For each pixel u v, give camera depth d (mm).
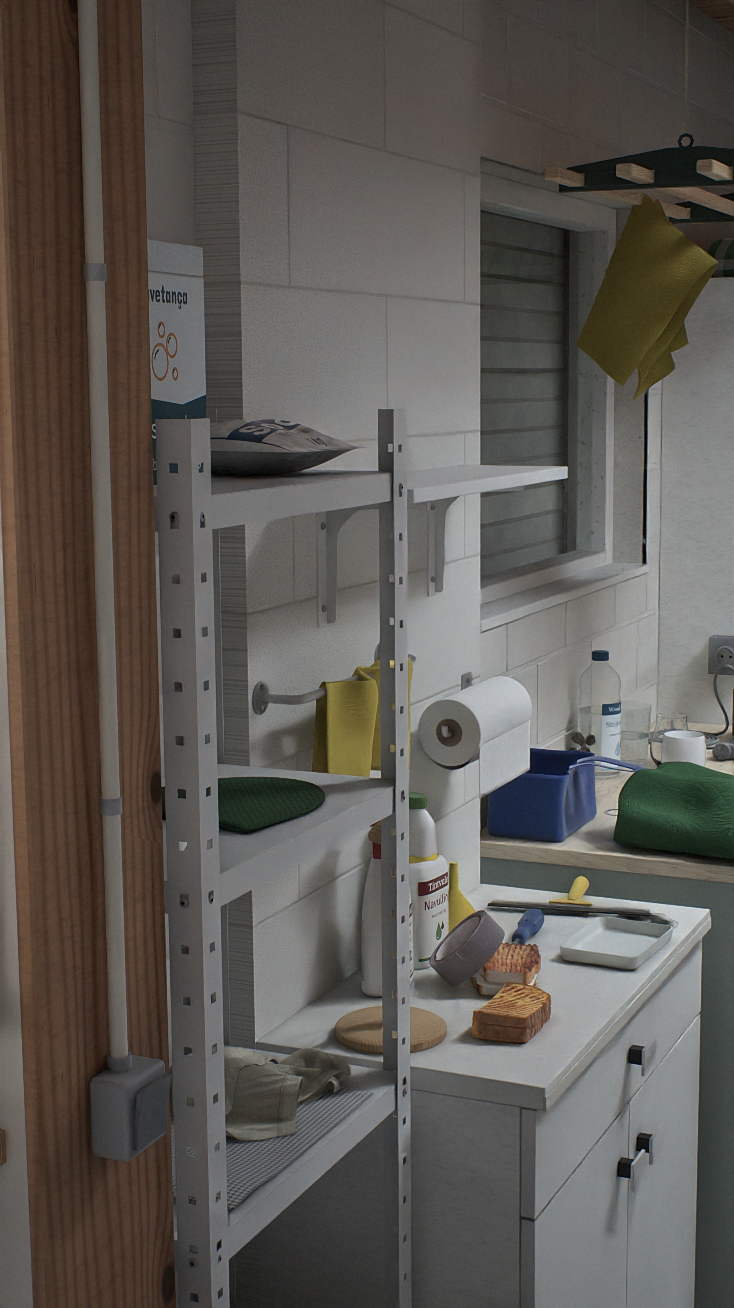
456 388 2828
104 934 1594
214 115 2165
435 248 2722
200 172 2184
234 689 2265
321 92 2350
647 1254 2692
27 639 1465
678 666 4190
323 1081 2109
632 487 4072
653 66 3922
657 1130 2598
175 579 2199
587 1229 2400
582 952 2613
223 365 2207
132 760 1621
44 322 1462
